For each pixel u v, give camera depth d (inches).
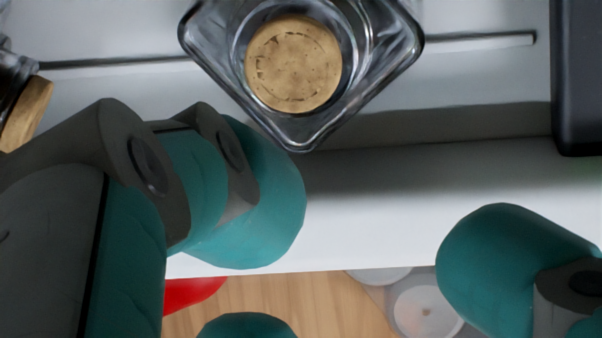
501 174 14.94
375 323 25.74
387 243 14.97
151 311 5.40
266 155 8.32
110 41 15.95
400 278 22.10
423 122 16.01
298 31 12.78
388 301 22.27
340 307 25.67
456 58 15.65
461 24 15.48
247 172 8.07
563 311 8.23
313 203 14.94
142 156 6.31
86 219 5.53
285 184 8.50
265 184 8.22
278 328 9.35
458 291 9.15
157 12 15.75
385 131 16.10
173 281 22.79
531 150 15.56
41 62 16.13
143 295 5.39
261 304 25.79
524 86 15.72
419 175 15.17
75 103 16.31
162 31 15.84
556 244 8.77
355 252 15.05
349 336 25.91
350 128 16.13
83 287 5.11
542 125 15.90
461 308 9.23
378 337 25.86
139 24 15.83
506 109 15.86
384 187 14.97
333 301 25.63
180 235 6.28
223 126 8.11
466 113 15.92
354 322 25.77
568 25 14.60
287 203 8.55
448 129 16.02
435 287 21.96
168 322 26.14
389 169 15.44
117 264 5.39
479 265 8.98
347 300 25.59
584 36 14.61
